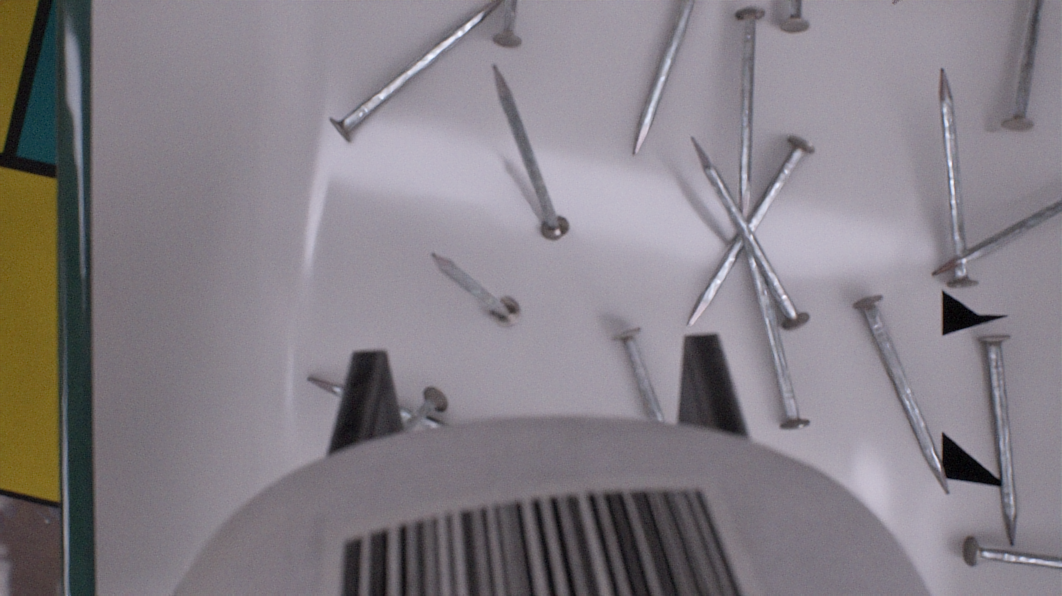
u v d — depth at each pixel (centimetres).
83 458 10.8
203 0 13.9
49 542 18.0
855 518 6.7
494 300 15.4
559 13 16.9
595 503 6.0
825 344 16.8
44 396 18.0
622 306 16.8
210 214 14.1
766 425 16.8
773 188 16.5
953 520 16.8
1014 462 16.8
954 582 16.7
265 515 6.8
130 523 11.7
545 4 16.9
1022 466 16.8
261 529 6.7
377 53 16.8
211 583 6.5
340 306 16.7
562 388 16.7
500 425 7.0
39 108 18.1
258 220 15.8
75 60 10.9
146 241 12.2
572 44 16.9
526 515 5.9
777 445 16.8
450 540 5.8
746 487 6.4
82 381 10.8
